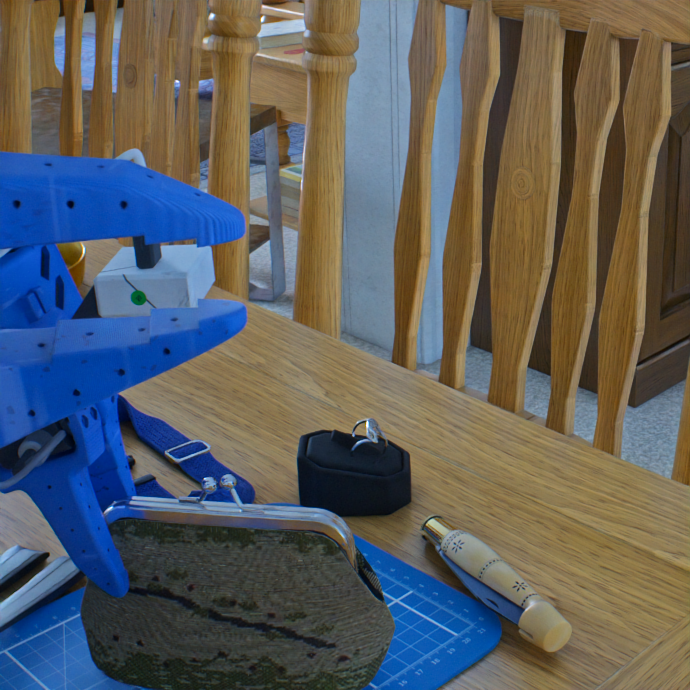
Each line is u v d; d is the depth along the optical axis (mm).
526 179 983
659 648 572
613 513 680
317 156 1078
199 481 687
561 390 982
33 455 452
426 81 1027
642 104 896
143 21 1271
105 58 1322
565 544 650
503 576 591
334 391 804
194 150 1230
